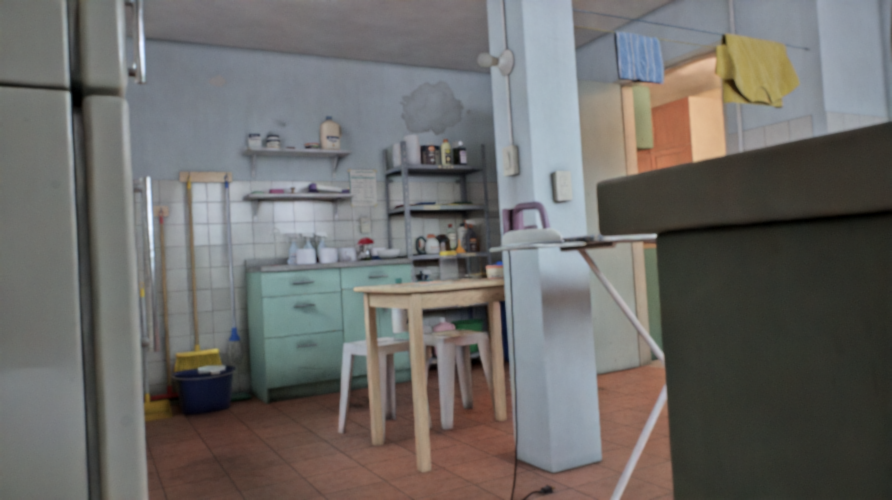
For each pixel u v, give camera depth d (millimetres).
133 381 803
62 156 779
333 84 4989
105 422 787
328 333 4371
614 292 2053
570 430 2546
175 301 4373
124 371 798
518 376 2669
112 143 806
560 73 2618
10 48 760
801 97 3548
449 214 5404
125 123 815
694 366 305
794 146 247
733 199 271
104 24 808
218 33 4363
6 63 758
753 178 263
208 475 2739
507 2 2631
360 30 4467
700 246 299
